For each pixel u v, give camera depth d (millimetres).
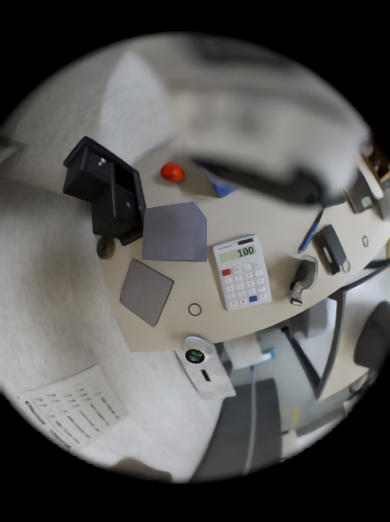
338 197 187
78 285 360
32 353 136
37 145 147
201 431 378
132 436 168
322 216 222
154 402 349
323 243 208
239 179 56
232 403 690
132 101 193
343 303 194
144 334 375
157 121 288
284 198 51
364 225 155
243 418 479
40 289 235
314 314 510
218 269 295
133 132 299
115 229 331
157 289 347
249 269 271
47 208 309
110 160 302
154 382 418
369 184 118
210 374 524
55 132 157
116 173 360
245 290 275
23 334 139
